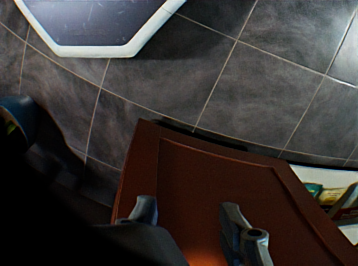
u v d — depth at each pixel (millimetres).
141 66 752
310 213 497
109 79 721
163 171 477
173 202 382
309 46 913
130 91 744
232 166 644
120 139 735
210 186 501
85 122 692
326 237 395
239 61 845
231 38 832
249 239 97
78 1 462
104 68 714
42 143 620
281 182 645
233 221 118
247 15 842
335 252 335
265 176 653
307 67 917
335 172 865
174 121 792
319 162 976
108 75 719
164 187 419
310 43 913
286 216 469
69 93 673
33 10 421
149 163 470
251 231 105
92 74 701
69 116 671
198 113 815
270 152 904
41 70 633
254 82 865
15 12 585
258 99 873
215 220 376
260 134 886
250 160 711
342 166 1017
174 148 605
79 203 530
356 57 976
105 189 708
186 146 638
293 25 890
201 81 813
